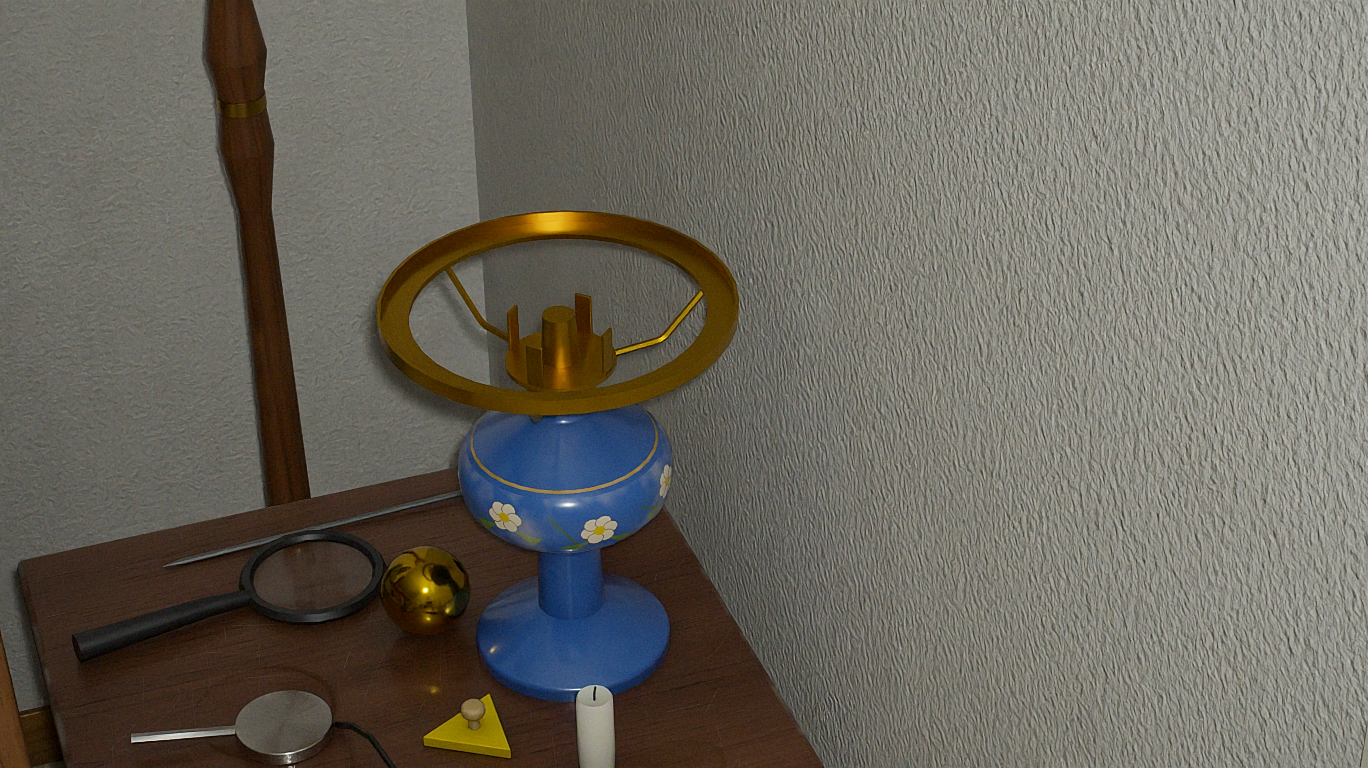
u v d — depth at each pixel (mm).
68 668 1538
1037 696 1228
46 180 2008
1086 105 1055
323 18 2018
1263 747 1021
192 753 1474
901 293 1290
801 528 1515
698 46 1518
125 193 2037
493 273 2152
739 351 1560
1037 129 1104
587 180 1812
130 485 2178
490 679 1525
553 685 1505
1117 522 1106
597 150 1772
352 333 2176
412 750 1474
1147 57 998
